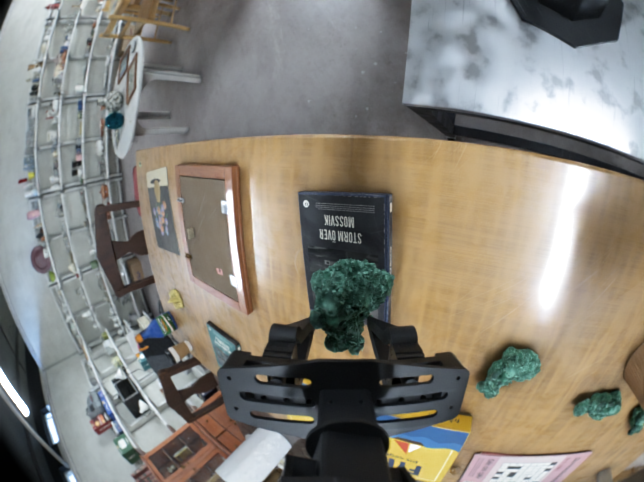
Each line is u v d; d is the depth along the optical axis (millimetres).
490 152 254
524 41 245
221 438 1562
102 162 2307
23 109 880
